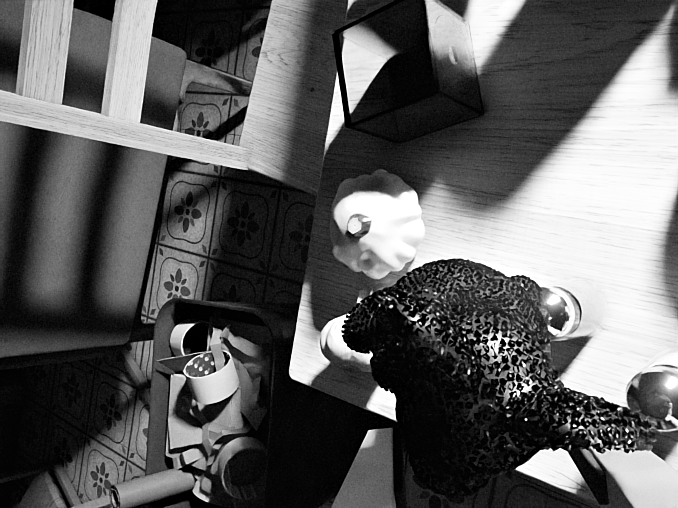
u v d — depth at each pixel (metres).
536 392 0.133
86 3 1.952
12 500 2.384
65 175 1.244
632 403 0.345
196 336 1.188
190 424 1.085
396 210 0.490
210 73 1.464
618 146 0.429
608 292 0.431
